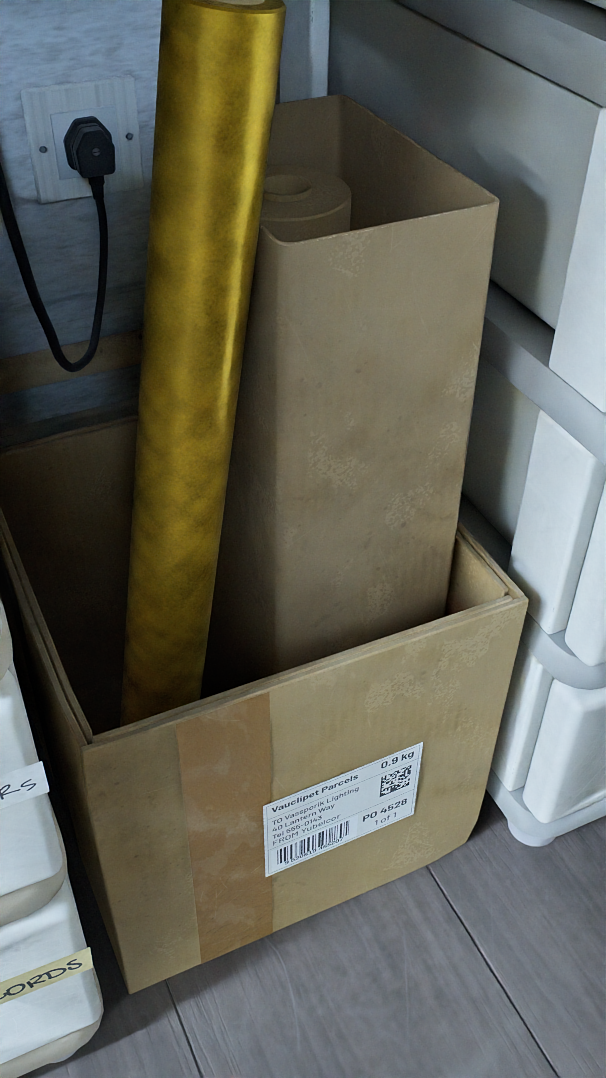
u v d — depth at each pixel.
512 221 0.524
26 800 0.411
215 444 0.459
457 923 0.656
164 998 0.618
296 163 0.550
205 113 0.367
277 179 0.524
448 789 0.635
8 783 0.399
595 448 0.480
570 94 0.456
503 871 0.684
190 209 0.389
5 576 0.579
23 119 0.765
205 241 0.396
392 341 0.458
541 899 0.669
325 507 0.504
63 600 0.735
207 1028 0.605
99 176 0.785
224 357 0.432
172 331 0.421
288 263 0.411
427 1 0.503
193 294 0.409
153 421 0.451
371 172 0.533
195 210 0.389
